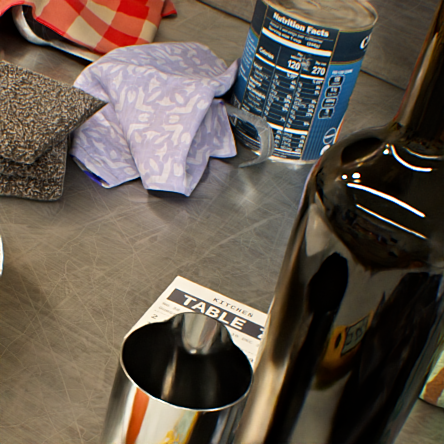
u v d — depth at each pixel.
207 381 0.475
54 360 0.588
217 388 0.472
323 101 0.768
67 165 0.746
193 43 0.883
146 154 0.732
